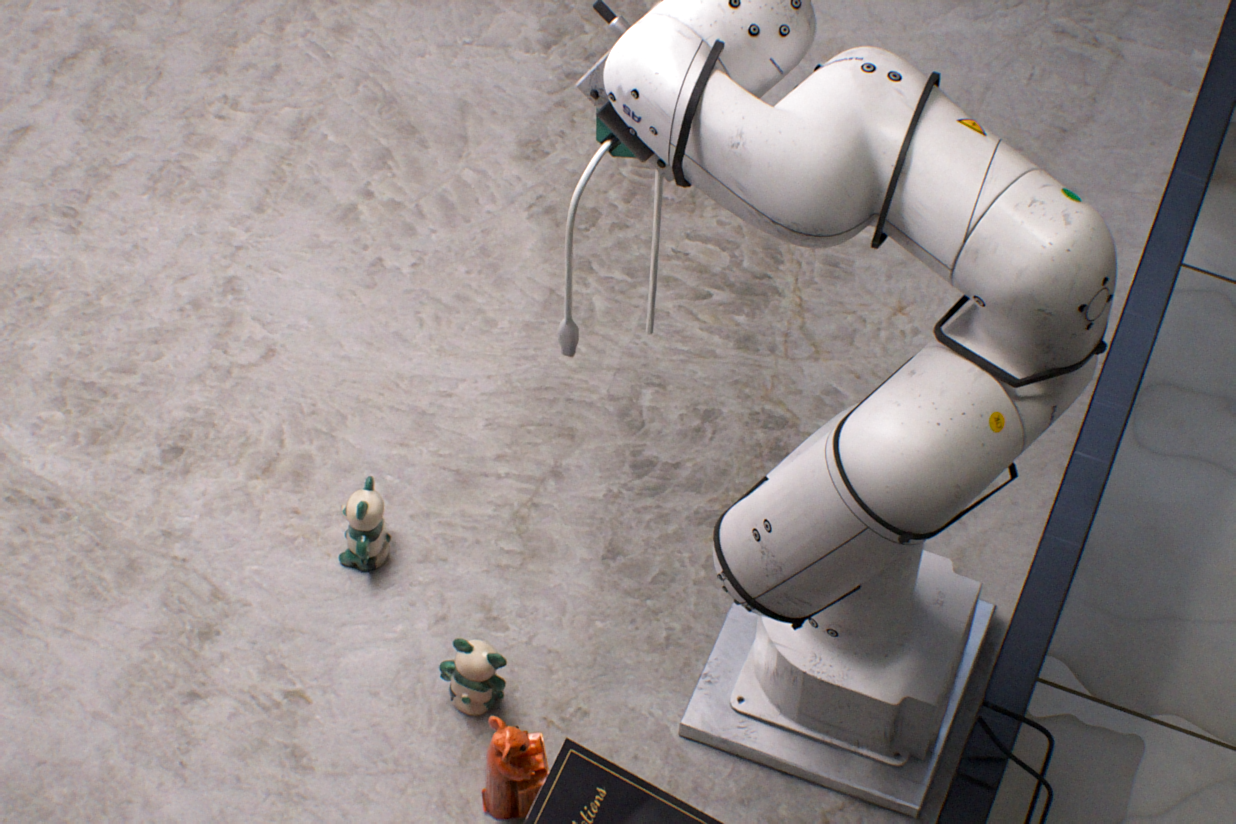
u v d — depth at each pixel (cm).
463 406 207.8
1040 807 286.0
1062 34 231.4
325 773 189.6
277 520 201.6
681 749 191.2
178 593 197.8
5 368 209.1
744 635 194.8
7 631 195.6
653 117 151.4
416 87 226.4
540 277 215.1
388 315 212.7
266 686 193.5
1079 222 145.5
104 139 222.6
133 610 196.9
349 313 212.7
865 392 209.3
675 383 209.5
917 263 216.7
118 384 208.4
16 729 191.0
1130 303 215.2
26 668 193.9
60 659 194.4
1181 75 229.1
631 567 199.8
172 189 219.7
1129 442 313.3
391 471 204.3
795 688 186.8
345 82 226.6
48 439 205.4
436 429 206.6
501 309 213.2
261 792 188.6
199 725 191.6
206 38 229.3
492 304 213.5
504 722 181.7
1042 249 144.8
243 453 205.0
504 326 212.3
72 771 189.2
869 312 213.8
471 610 197.5
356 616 197.0
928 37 230.9
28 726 191.2
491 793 185.6
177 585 198.2
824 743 189.8
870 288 215.1
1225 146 339.7
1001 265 145.7
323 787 189.0
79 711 192.0
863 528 151.8
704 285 215.0
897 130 148.1
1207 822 285.1
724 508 203.0
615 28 163.6
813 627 184.4
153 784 188.8
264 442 205.6
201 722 191.7
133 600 197.4
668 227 218.3
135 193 219.4
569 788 183.6
